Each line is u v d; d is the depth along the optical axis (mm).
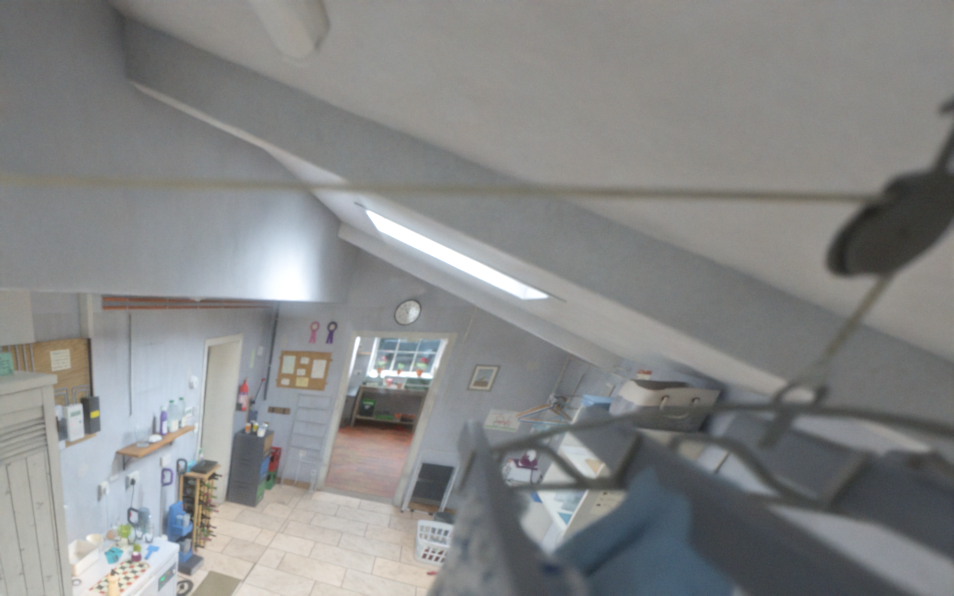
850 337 703
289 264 2672
